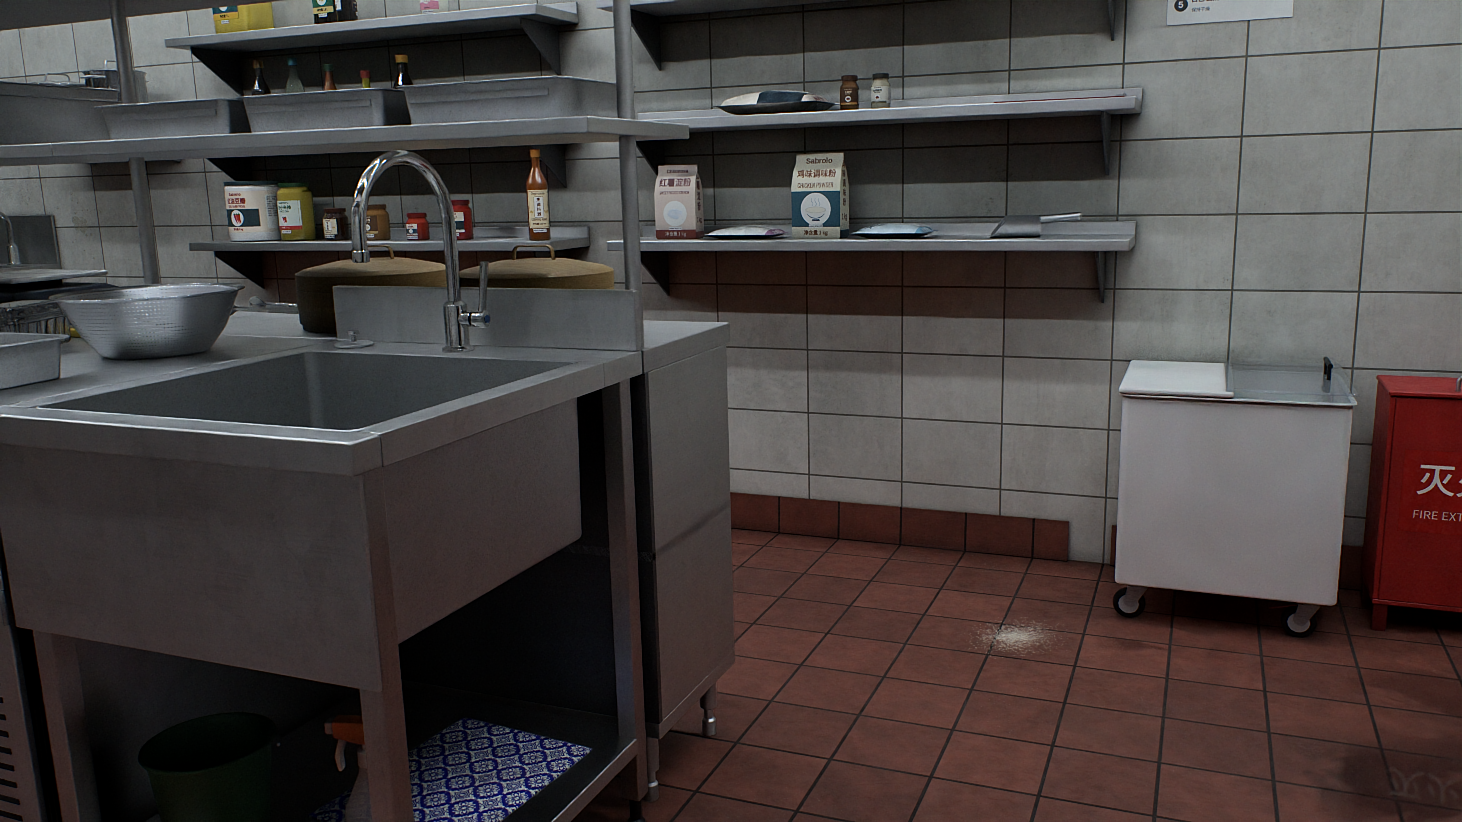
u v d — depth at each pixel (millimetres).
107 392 1612
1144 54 3009
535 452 1671
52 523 1477
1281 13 2870
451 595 1502
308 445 1269
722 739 2328
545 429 1692
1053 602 3024
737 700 2501
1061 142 3130
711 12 3436
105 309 1842
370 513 1299
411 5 3827
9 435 1457
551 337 1919
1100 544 3303
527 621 2082
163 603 1426
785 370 3570
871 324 3435
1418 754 2199
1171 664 2627
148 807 1778
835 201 3227
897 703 2467
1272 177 2951
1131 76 3031
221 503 1354
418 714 2076
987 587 3145
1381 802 2037
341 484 1278
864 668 2647
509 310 1941
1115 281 3147
